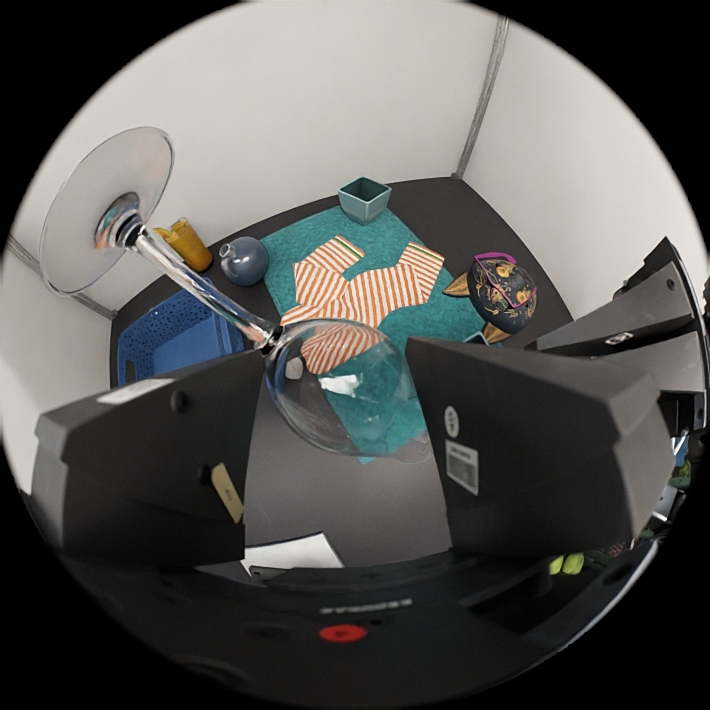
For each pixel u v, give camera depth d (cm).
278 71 16.4
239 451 6.7
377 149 42.4
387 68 20.2
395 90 26.3
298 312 41.4
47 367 15.4
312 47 12.8
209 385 5.6
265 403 37.4
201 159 27.3
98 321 37.2
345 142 38.2
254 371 9.1
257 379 9.4
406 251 45.6
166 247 40.8
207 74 10.6
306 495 32.7
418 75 22.1
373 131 36.9
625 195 12.6
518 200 42.7
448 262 45.8
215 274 45.8
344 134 35.9
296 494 32.8
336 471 34.1
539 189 34.3
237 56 9.7
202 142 24.0
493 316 38.5
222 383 6.3
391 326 40.9
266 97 21.3
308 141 34.9
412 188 54.2
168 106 12.2
